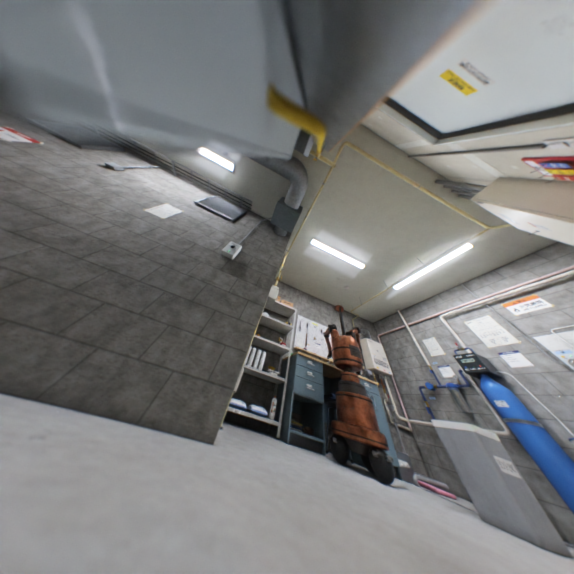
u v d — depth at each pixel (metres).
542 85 0.560
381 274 2.786
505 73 0.582
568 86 0.529
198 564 0.180
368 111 0.266
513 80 0.590
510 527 0.870
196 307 0.995
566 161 0.694
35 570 0.139
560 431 1.453
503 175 1.063
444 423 1.220
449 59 0.635
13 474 0.227
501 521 0.897
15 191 1.058
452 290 2.641
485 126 0.831
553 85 0.545
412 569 0.293
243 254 1.590
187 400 0.688
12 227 0.897
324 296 3.603
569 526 1.293
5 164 1.178
